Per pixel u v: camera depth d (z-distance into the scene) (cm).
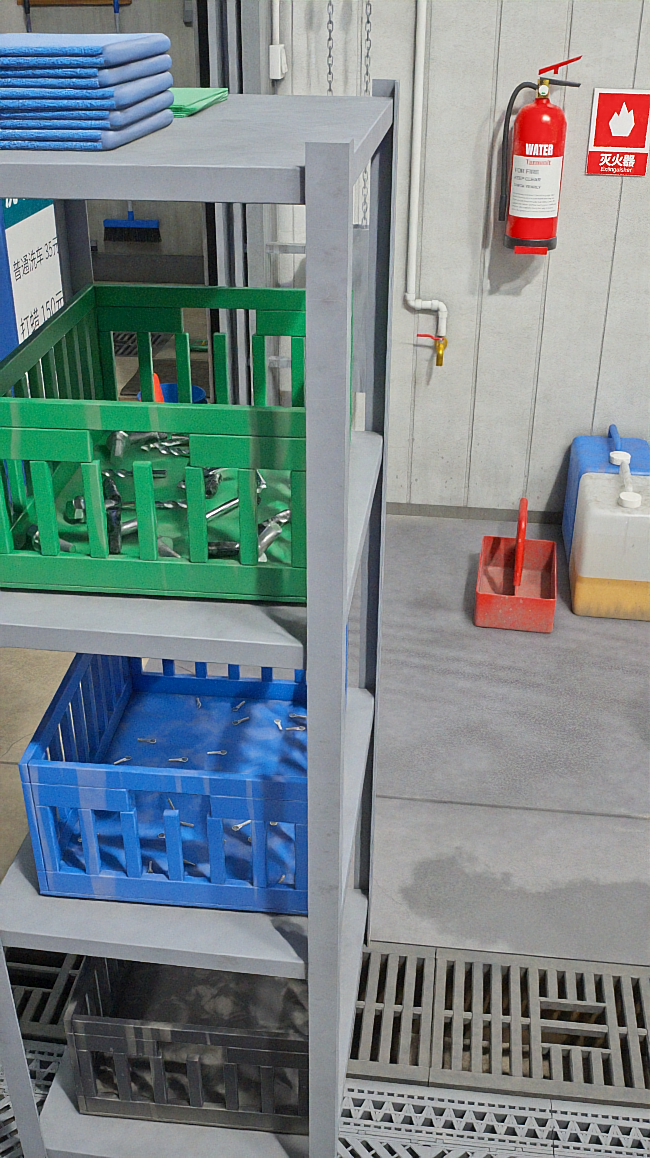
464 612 316.9
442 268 331.0
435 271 331.7
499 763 257.0
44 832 135.5
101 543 114.7
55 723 140.4
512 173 303.2
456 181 318.3
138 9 574.1
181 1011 179.0
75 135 94.9
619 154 308.3
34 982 224.4
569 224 320.1
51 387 133.0
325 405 97.0
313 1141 148.8
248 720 172.9
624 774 253.5
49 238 335.8
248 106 127.6
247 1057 153.0
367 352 155.5
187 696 178.4
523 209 304.2
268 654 111.3
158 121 106.6
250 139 102.4
